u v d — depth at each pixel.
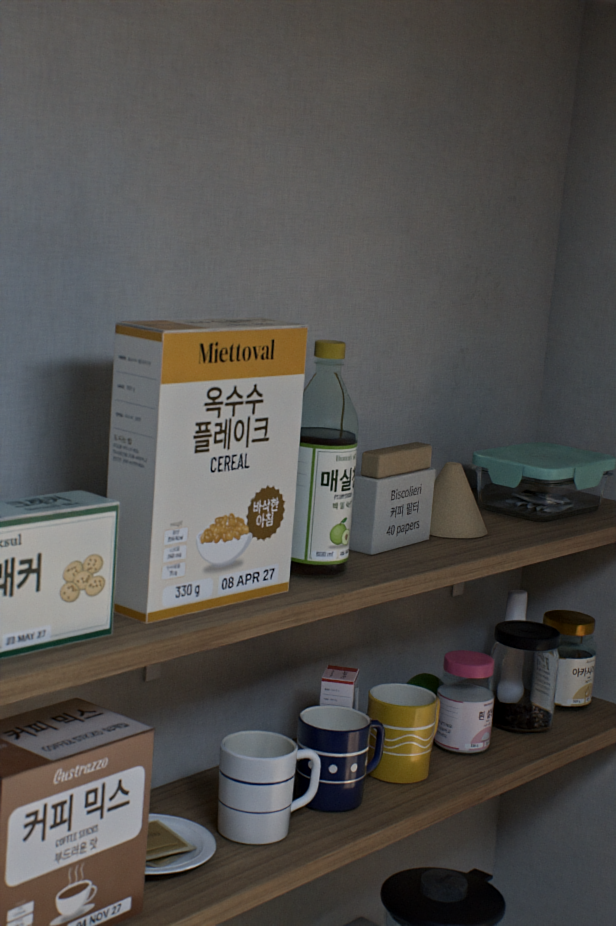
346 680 1.800
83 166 1.525
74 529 1.327
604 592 2.202
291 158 1.748
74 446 1.580
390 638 2.064
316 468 1.588
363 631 2.015
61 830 1.376
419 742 1.817
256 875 1.569
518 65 2.046
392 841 1.716
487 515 1.978
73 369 1.560
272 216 1.741
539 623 2.063
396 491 1.745
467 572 1.733
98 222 1.551
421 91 1.903
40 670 1.276
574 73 2.149
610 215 2.139
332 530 1.604
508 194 2.084
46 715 1.456
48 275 1.515
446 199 1.981
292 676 1.919
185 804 1.724
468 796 1.820
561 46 2.113
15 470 1.528
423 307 1.986
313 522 1.599
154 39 1.565
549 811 2.300
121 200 1.569
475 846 2.326
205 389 1.420
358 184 1.844
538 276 2.176
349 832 1.684
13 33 1.437
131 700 1.711
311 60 1.744
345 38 1.781
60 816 1.372
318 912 2.051
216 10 1.622
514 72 2.042
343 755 1.715
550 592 2.260
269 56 1.693
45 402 1.541
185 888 1.531
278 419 1.502
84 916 1.419
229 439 1.456
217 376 1.428
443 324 2.026
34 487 1.550
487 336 2.108
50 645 1.331
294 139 1.746
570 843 2.282
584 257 2.171
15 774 1.321
